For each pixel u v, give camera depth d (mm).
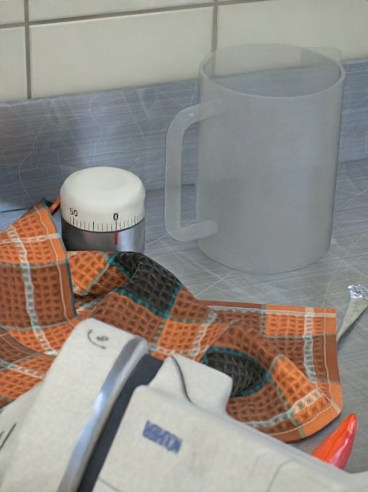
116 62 1081
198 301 962
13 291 955
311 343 936
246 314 973
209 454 286
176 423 304
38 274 972
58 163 1099
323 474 254
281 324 963
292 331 955
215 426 291
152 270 959
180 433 300
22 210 1105
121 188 1007
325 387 893
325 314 975
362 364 928
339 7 1126
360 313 978
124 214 1003
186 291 966
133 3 1063
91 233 1006
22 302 955
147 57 1088
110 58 1078
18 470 354
